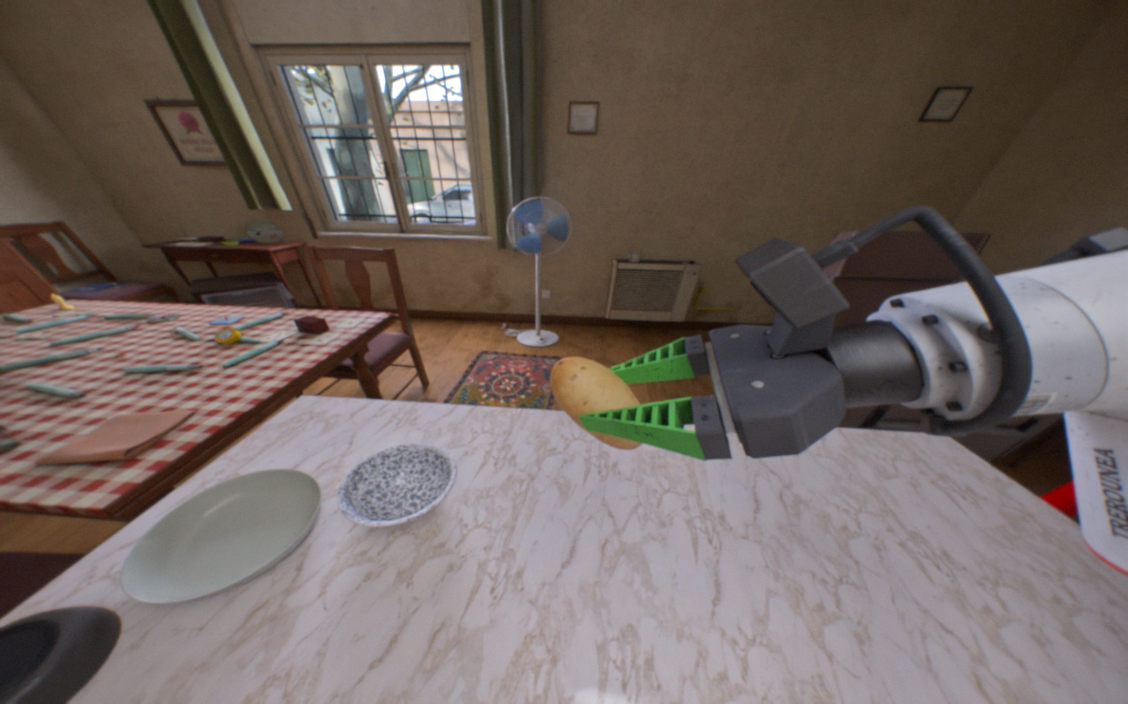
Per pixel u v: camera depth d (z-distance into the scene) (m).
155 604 0.361
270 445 0.582
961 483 0.530
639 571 0.400
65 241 2.327
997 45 1.698
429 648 0.331
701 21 1.723
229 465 0.539
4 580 0.628
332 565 0.401
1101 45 1.623
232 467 0.536
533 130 1.947
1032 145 1.845
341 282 2.845
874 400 0.164
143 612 0.354
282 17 1.836
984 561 0.418
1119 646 0.341
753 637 0.343
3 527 1.148
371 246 2.623
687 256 2.486
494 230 2.473
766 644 0.338
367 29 1.841
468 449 0.581
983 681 0.315
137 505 0.525
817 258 0.157
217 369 0.846
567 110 1.995
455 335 2.678
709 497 0.498
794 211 2.244
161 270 2.882
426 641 0.336
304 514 0.458
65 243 2.328
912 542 0.439
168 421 0.647
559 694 0.302
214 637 0.336
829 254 0.154
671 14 1.716
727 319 2.790
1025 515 0.479
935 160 2.013
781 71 1.819
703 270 2.543
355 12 1.802
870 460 0.573
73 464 0.558
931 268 1.477
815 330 0.164
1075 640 0.345
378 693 0.301
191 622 0.347
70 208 2.339
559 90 1.940
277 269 2.436
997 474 0.549
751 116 1.948
